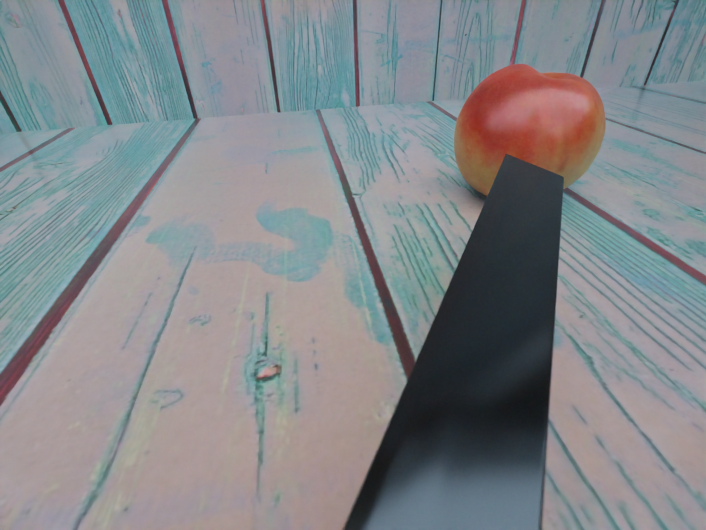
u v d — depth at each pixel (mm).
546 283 85
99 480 107
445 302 74
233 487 104
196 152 350
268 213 241
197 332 155
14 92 418
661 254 187
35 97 423
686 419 115
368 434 115
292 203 252
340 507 99
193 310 166
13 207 264
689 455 106
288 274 186
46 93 423
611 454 107
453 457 51
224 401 127
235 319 160
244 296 173
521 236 99
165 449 114
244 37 420
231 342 149
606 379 128
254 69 439
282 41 427
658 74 514
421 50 454
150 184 290
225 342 149
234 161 326
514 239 97
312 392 129
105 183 295
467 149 218
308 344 147
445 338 67
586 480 102
